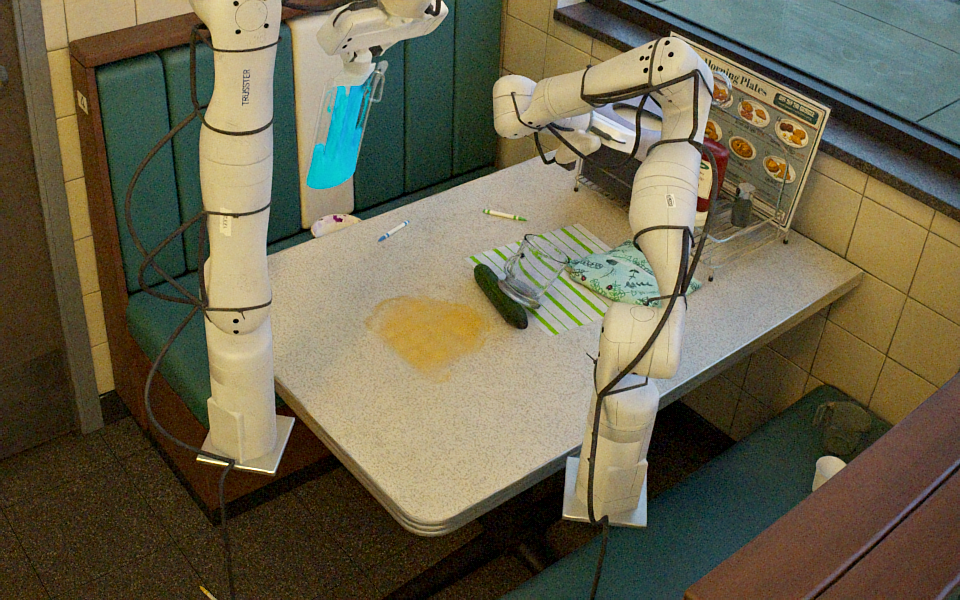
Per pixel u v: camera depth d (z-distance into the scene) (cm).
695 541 182.2
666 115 159.3
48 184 226.7
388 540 238.2
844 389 222.4
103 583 223.3
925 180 196.1
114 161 222.7
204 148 131.0
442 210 220.0
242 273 138.4
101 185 222.4
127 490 247.4
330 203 263.6
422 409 169.0
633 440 142.4
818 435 205.7
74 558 228.7
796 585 103.8
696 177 147.9
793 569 105.7
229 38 121.5
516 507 226.5
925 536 109.1
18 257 231.7
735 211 209.2
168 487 249.0
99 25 218.9
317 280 197.8
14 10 205.5
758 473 196.7
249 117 127.9
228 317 141.2
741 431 251.5
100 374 258.4
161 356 147.3
